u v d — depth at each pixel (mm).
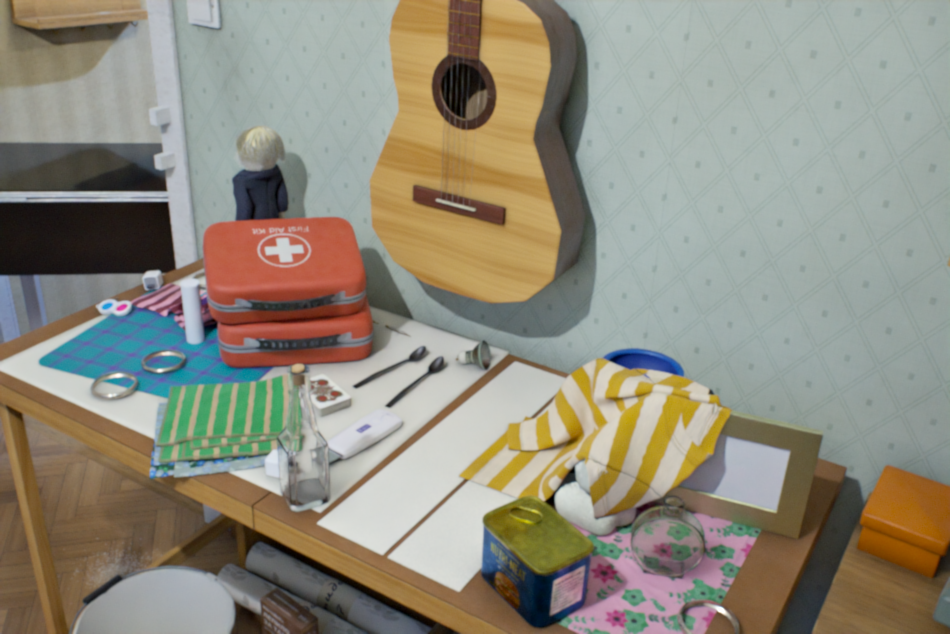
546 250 1436
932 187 1233
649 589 1152
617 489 1197
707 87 1341
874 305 1330
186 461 1337
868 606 1200
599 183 1488
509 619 1099
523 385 1563
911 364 1333
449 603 1120
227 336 1533
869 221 1291
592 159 1479
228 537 2386
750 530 1259
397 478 1325
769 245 1379
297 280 1514
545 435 1401
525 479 1331
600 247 1530
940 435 1349
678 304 1493
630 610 1119
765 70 1290
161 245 2436
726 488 1260
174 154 1971
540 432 1411
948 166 1214
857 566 1266
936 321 1294
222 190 1954
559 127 1488
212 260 1520
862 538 1286
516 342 1693
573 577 1080
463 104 1520
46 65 2814
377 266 1803
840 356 1384
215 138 1907
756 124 1324
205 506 2406
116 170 2508
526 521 1123
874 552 1283
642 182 1448
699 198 1409
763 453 1220
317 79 1711
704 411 1216
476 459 1369
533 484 1322
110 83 3022
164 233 2423
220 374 1550
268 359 1562
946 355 1303
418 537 1216
